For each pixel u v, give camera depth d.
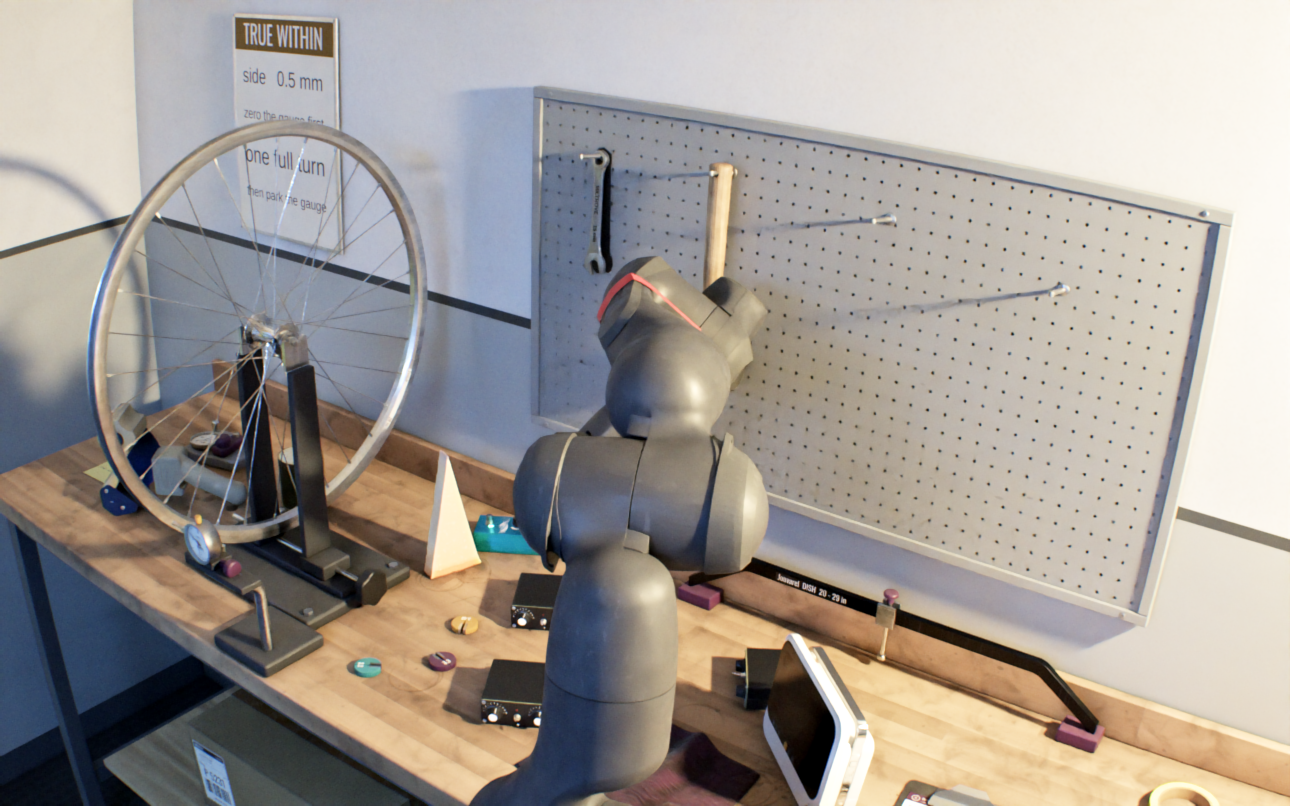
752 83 1.620
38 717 2.601
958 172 1.479
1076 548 1.539
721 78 1.645
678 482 1.007
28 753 2.586
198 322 2.550
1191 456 1.429
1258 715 1.465
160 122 2.429
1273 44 1.221
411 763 1.490
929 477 1.635
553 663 0.977
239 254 2.388
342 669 1.666
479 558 1.973
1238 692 1.475
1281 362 1.328
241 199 2.317
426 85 1.956
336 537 1.963
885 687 1.693
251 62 2.182
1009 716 1.633
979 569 1.628
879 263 1.580
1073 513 1.528
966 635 1.634
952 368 1.566
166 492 2.048
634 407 1.058
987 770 1.523
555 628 0.976
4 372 2.351
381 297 2.172
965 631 1.693
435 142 1.982
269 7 2.123
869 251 1.583
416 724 1.565
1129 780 1.498
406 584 1.886
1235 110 1.272
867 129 1.547
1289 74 1.221
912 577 1.717
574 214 1.842
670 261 1.768
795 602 1.822
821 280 1.637
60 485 2.103
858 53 1.520
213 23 2.232
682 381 1.056
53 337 2.442
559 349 1.942
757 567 1.799
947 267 1.527
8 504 2.023
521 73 1.837
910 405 1.636
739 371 1.392
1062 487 1.543
